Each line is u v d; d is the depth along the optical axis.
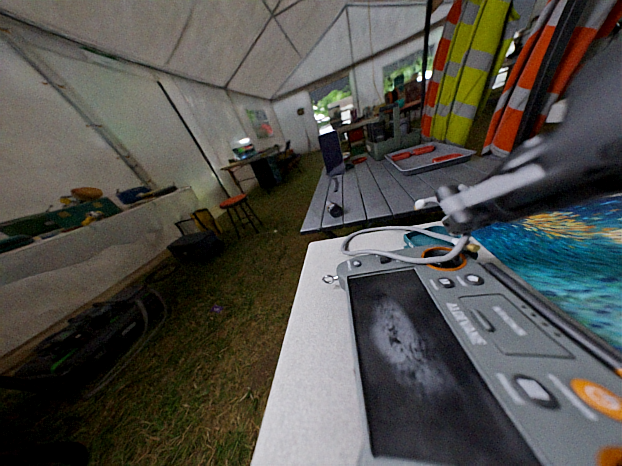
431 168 0.488
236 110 4.401
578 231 0.222
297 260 1.480
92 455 0.822
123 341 1.211
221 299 1.344
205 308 1.295
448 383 0.119
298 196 2.957
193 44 2.853
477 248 0.178
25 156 1.572
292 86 6.399
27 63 1.729
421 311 0.158
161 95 2.672
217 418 0.758
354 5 5.317
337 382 0.159
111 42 2.254
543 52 0.654
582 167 0.078
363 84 6.108
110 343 1.156
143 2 2.160
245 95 4.968
